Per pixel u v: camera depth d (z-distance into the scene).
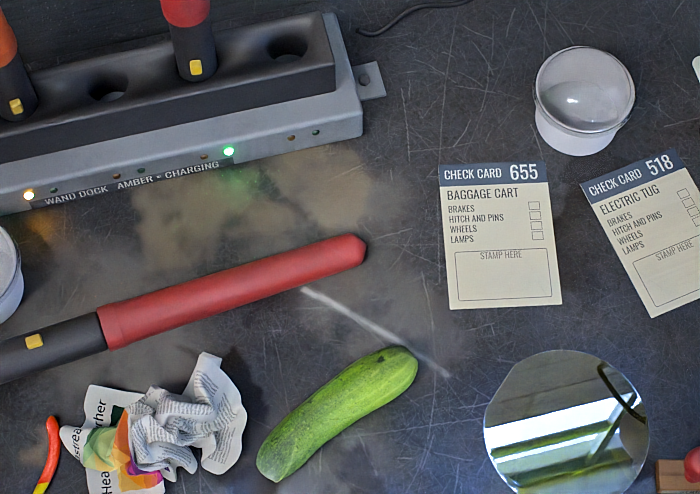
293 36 1.257
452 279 1.244
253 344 1.218
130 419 1.143
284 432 1.144
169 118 1.238
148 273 1.246
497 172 1.289
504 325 1.227
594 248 1.259
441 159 1.297
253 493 1.162
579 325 1.227
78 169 1.235
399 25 1.359
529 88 1.330
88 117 1.202
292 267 1.213
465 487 1.165
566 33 1.357
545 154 1.300
